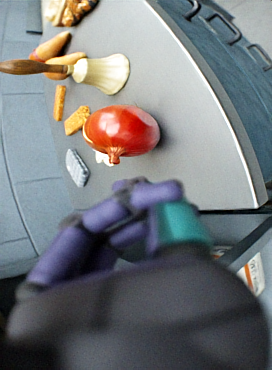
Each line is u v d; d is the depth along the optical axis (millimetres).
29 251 478
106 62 203
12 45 520
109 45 225
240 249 295
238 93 205
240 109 190
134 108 167
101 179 353
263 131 218
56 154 579
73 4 215
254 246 301
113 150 179
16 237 468
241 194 149
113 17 195
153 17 147
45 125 572
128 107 165
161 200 58
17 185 500
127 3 163
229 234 541
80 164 389
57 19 304
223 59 226
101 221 63
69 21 264
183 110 171
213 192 172
